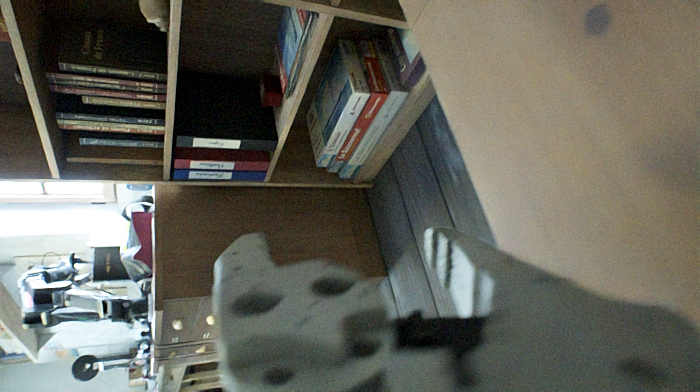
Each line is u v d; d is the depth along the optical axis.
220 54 1.473
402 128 1.591
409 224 1.609
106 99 1.214
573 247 0.122
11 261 2.401
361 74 1.439
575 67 0.121
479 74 0.156
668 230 0.099
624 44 0.109
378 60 1.487
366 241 1.807
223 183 1.613
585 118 0.118
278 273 0.066
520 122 0.139
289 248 1.650
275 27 1.427
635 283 0.106
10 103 1.461
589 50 0.117
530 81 0.135
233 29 1.399
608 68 0.112
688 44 0.096
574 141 0.121
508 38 0.144
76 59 1.106
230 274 0.095
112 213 2.427
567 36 0.123
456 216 1.363
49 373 4.121
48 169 1.398
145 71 1.166
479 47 0.156
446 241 0.114
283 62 1.330
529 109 0.136
